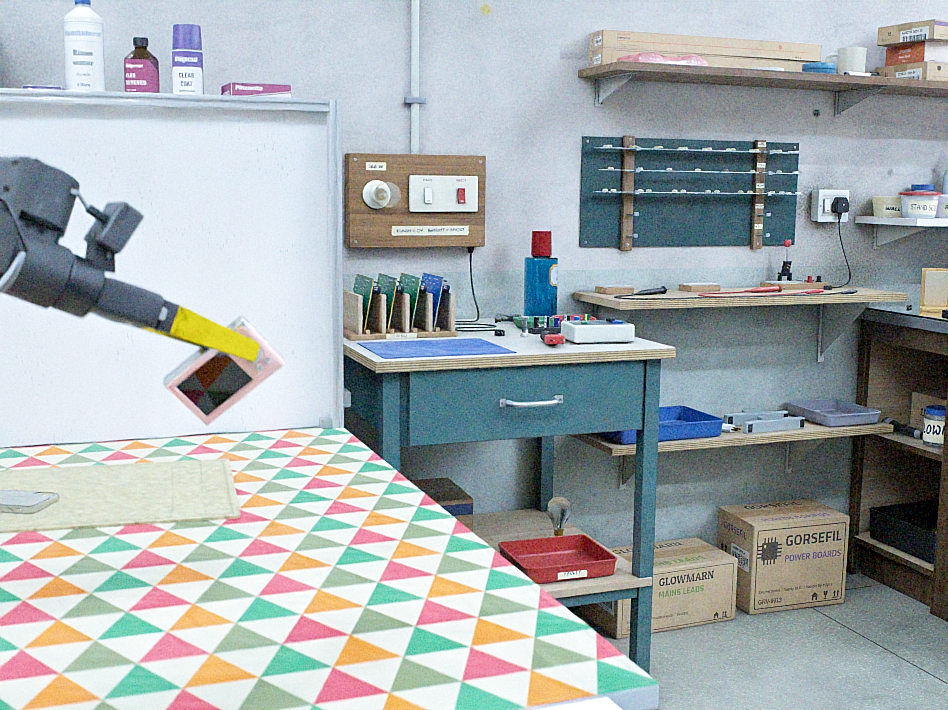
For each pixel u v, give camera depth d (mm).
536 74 2746
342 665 976
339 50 2568
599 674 962
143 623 1063
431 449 2792
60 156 1736
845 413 3132
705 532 3119
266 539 1323
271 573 1207
